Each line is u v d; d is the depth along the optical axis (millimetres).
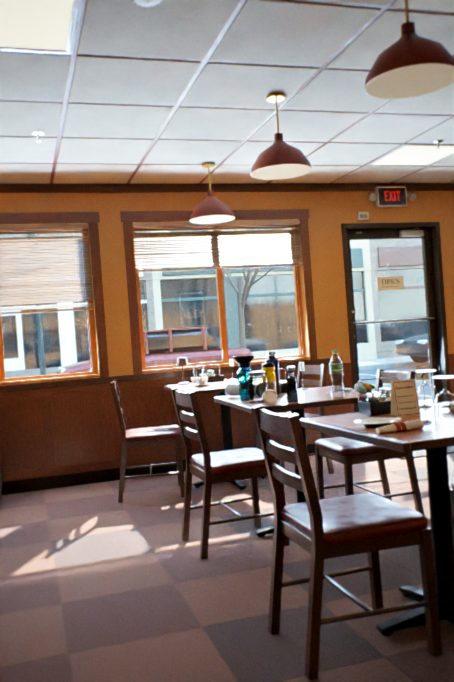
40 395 5312
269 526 3707
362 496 2560
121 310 5507
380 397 2768
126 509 4490
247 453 3670
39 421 5310
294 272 6062
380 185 6208
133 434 4740
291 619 2595
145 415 5554
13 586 3176
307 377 5979
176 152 4708
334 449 3699
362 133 4566
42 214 5331
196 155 4821
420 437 2089
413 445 2022
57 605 2903
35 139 4196
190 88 3536
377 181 6114
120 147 4494
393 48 2385
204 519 3370
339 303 6078
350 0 2703
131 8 2641
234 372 5777
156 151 4649
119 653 2412
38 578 3261
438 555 2469
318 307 6018
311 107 3959
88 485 5349
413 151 5138
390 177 5987
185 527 3698
